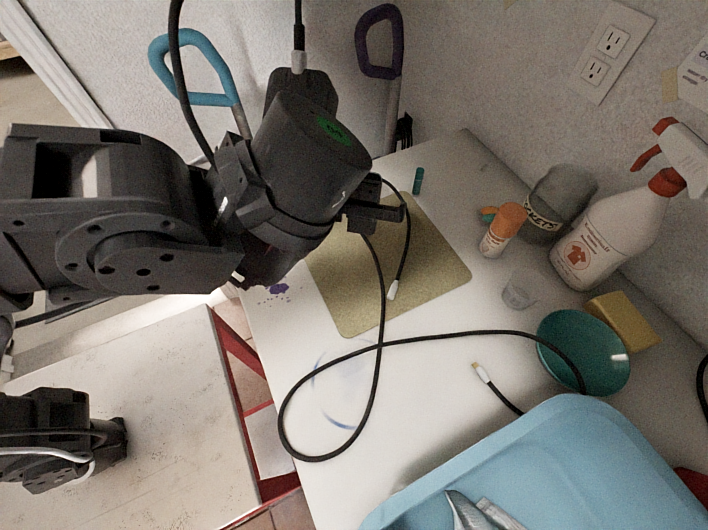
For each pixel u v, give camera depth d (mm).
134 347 465
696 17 364
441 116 845
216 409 421
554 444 397
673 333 502
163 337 472
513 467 409
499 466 409
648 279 525
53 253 135
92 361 455
